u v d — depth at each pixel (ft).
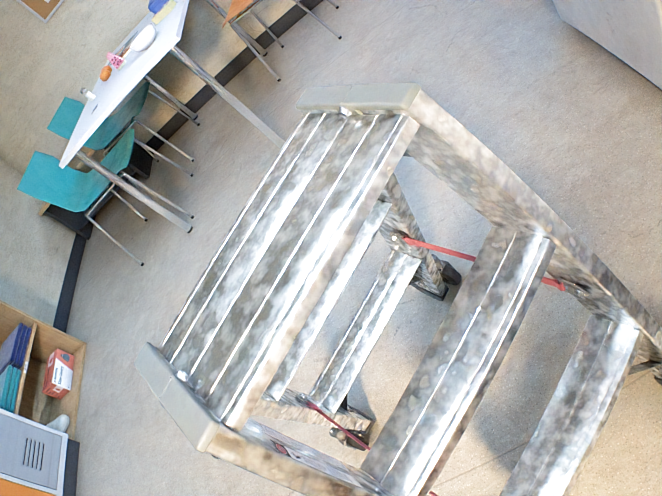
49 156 8.025
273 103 8.389
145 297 7.850
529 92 4.671
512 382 3.388
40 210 10.644
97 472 6.280
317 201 1.719
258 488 4.372
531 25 5.139
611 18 3.487
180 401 1.549
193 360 1.723
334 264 1.551
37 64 9.231
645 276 3.075
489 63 5.288
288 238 1.719
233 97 6.464
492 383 3.488
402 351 4.167
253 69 9.962
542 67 4.714
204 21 9.485
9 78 9.256
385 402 4.010
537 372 3.299
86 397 7.582
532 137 4.375
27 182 7.258
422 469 1.730
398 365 4.119
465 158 1.694
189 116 10.941
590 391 2.151
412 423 1.856
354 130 1.797
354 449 3.832
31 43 8.871
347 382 3.165
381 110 1.716
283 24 9.839
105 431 6.660
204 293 1.897
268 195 1.954
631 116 3.732
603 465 2.664
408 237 3.001
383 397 4.049
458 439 1.739
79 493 6.332
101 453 6.448
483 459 3.225
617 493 2.511
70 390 8.007
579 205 3.715
